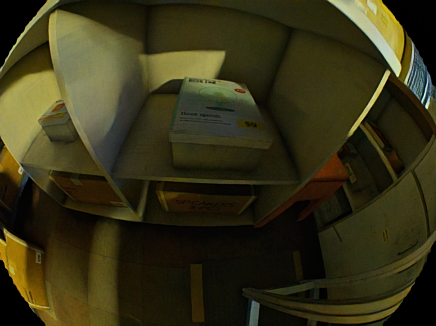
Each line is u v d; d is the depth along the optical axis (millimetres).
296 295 508
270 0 130
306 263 630
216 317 433
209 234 696
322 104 289
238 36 386
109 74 232
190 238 669
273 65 469
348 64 183
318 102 302
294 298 244
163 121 442
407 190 199
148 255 578
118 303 386
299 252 672
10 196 296
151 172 328
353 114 202
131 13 206
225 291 523
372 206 362
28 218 417
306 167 358
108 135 283
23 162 235
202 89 374
